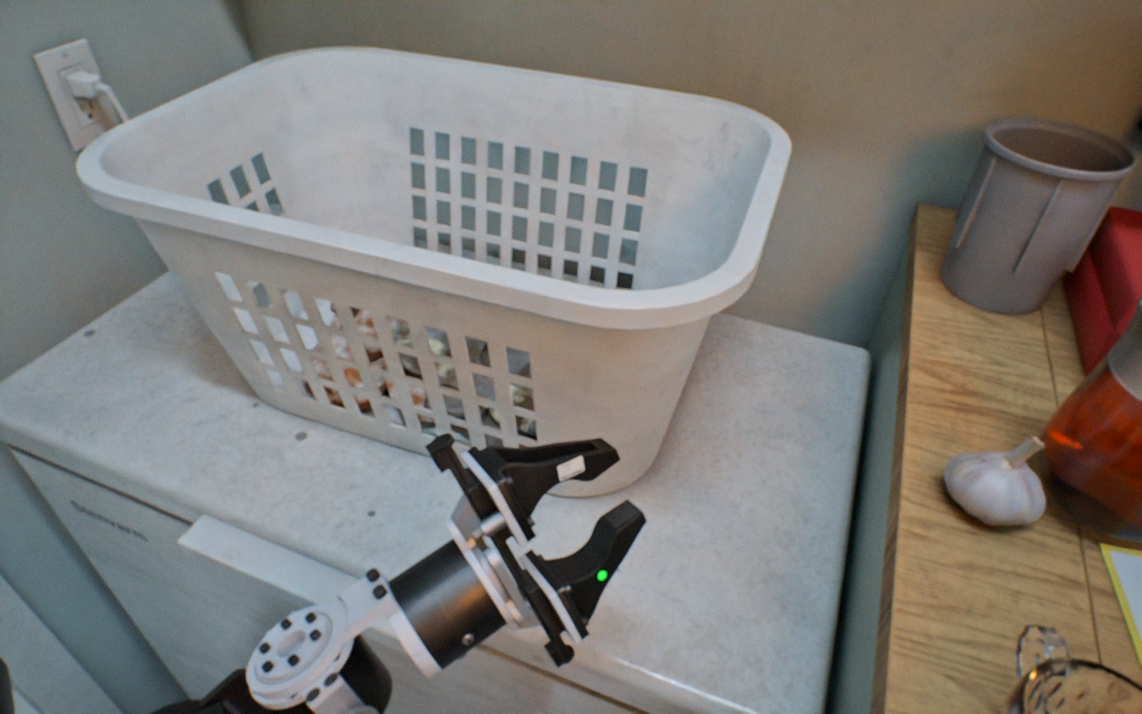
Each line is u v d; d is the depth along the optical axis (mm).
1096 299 614
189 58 988
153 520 743
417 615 362
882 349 827
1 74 773
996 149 604
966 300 681
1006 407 571
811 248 933
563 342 505
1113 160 613
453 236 892
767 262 970
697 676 541
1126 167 590
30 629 972
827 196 883
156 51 939
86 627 1080
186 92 999
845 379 807
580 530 642
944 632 420
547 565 425
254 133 766
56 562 1001
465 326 531
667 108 726
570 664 564
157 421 733
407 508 657
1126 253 596
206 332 847
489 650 622
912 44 748
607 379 526
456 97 799
